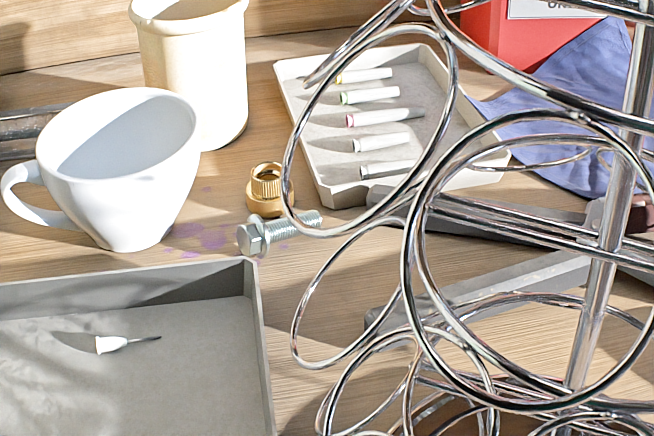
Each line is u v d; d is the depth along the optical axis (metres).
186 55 0.482
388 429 0.329
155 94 0.466
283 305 0.409
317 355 0.381
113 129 0.476
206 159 0.521
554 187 0.486
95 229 0.419
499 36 0.586
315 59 0.597
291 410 0.354
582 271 0.398
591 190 0.479
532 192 0.483
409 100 0.569
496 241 0.446
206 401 0.353
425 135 0.530
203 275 0.401
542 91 0.142
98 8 0.627
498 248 0.441
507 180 0.493
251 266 0.398
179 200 0.431
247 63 0.632
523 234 0.220
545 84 0.142
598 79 0.599
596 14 0.583
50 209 0.481
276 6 0.658
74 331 0.389
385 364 0.375
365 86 0.587
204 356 0.376
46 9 0.616
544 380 0.176
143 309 0.402
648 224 0.437
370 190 0.456
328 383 0.366
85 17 0.628
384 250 0.442
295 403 0.357
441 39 0.164
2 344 0.381
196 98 0.500
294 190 0.490
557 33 0.591
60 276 0.430
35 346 0.381
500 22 0.580
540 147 0.520
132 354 0.377
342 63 0.191
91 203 0.399
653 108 0.564
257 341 0.375
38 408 0.348
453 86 0.154
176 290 0.402
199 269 0.399
